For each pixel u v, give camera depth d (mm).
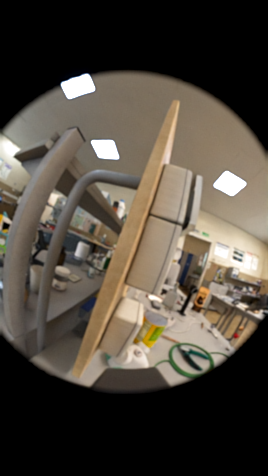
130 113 1205
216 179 1824
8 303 103
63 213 147
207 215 3227
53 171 150
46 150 143
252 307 229
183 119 1006
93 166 3211
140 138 1718
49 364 82
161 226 122
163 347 234
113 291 89
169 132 112
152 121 1258
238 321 1466
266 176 824
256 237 2644
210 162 1526
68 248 3413
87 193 328
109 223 804
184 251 5444
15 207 3382
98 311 88
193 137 1238
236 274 2409
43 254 717
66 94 792
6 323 98
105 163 2899
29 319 177
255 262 2509
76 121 1498
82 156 2780
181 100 708
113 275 92
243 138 671
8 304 103
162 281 111
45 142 127
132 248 94
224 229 3036
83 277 685
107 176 147
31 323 170
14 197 3170
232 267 2558
